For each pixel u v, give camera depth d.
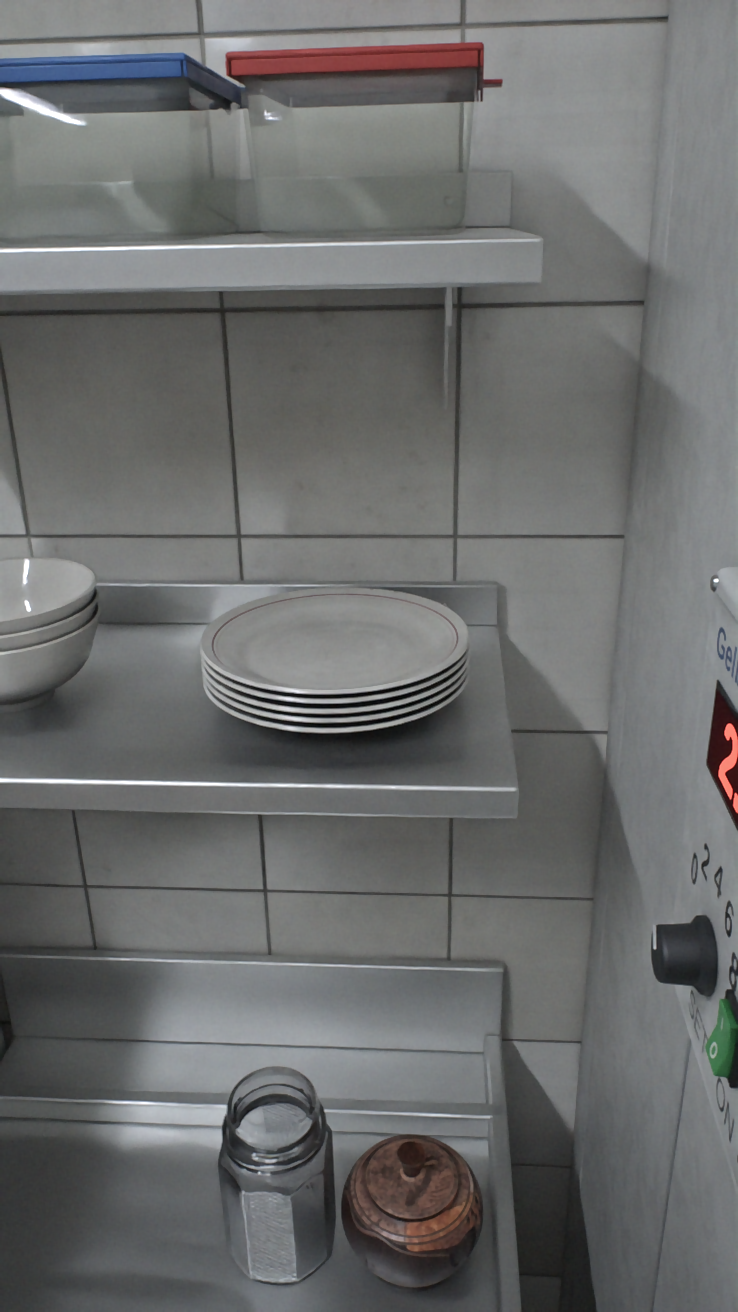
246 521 0.931
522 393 0.868
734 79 0.573
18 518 0.945
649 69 0.766
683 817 0.677
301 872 1.085
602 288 0.829
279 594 0.871
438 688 0.729
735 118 0.570
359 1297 0.889
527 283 0.547
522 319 0.844
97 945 1.144
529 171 0.798
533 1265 1.309
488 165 0.799
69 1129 1.059
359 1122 1.040
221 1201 0.978
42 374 0.889
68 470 0.923
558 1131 1.211
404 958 1.122
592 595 0.936
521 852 1.055
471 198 0.793
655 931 0.446
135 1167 1.015
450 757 0.713
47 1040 1.174
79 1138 1.048
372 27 0.767
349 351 0.863
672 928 0.441
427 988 1.110
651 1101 0.769
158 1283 0.904
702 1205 0.620
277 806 0.692
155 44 0.780
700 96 0.648
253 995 1.131
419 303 0.844
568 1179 1.242
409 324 0.851
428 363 0.862
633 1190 0.835
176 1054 1.151
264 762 0.712
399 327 0.852
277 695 0.705
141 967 1.126
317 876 1.085
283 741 0.740
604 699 0.979
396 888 1.084
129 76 0.557
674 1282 0.691
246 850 1.078
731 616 0.412
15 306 0.867
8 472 0.927
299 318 0.855
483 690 0.812
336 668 0.766
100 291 0.564
